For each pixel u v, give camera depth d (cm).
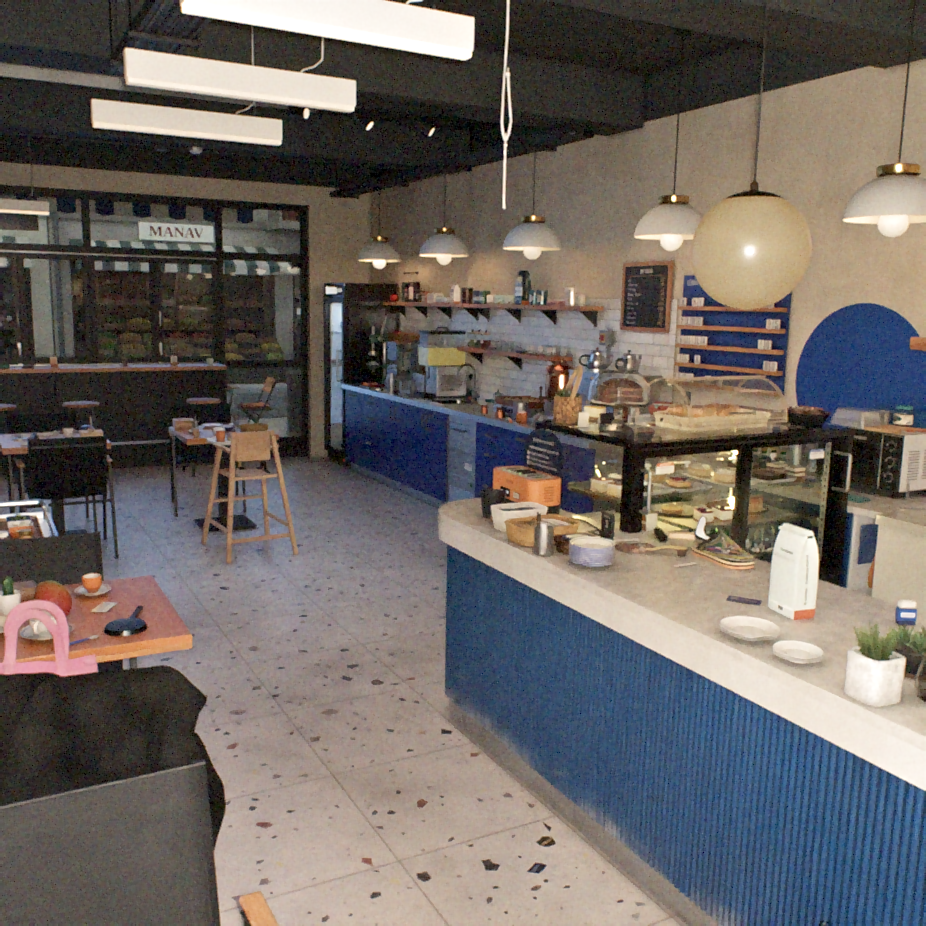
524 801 330.0
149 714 221.8
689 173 579.8
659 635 259.0
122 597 313.0
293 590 564.4
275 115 737.8
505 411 710.0
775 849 231.9
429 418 789.0
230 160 949.0
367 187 903.0
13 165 859.0
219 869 287.4
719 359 565.3
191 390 979.2
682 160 584.7
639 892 280.0
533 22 500.7
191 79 309.8
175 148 724.9
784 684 219.4
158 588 323.4
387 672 442.4
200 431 694.4
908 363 453.4
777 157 517.2
